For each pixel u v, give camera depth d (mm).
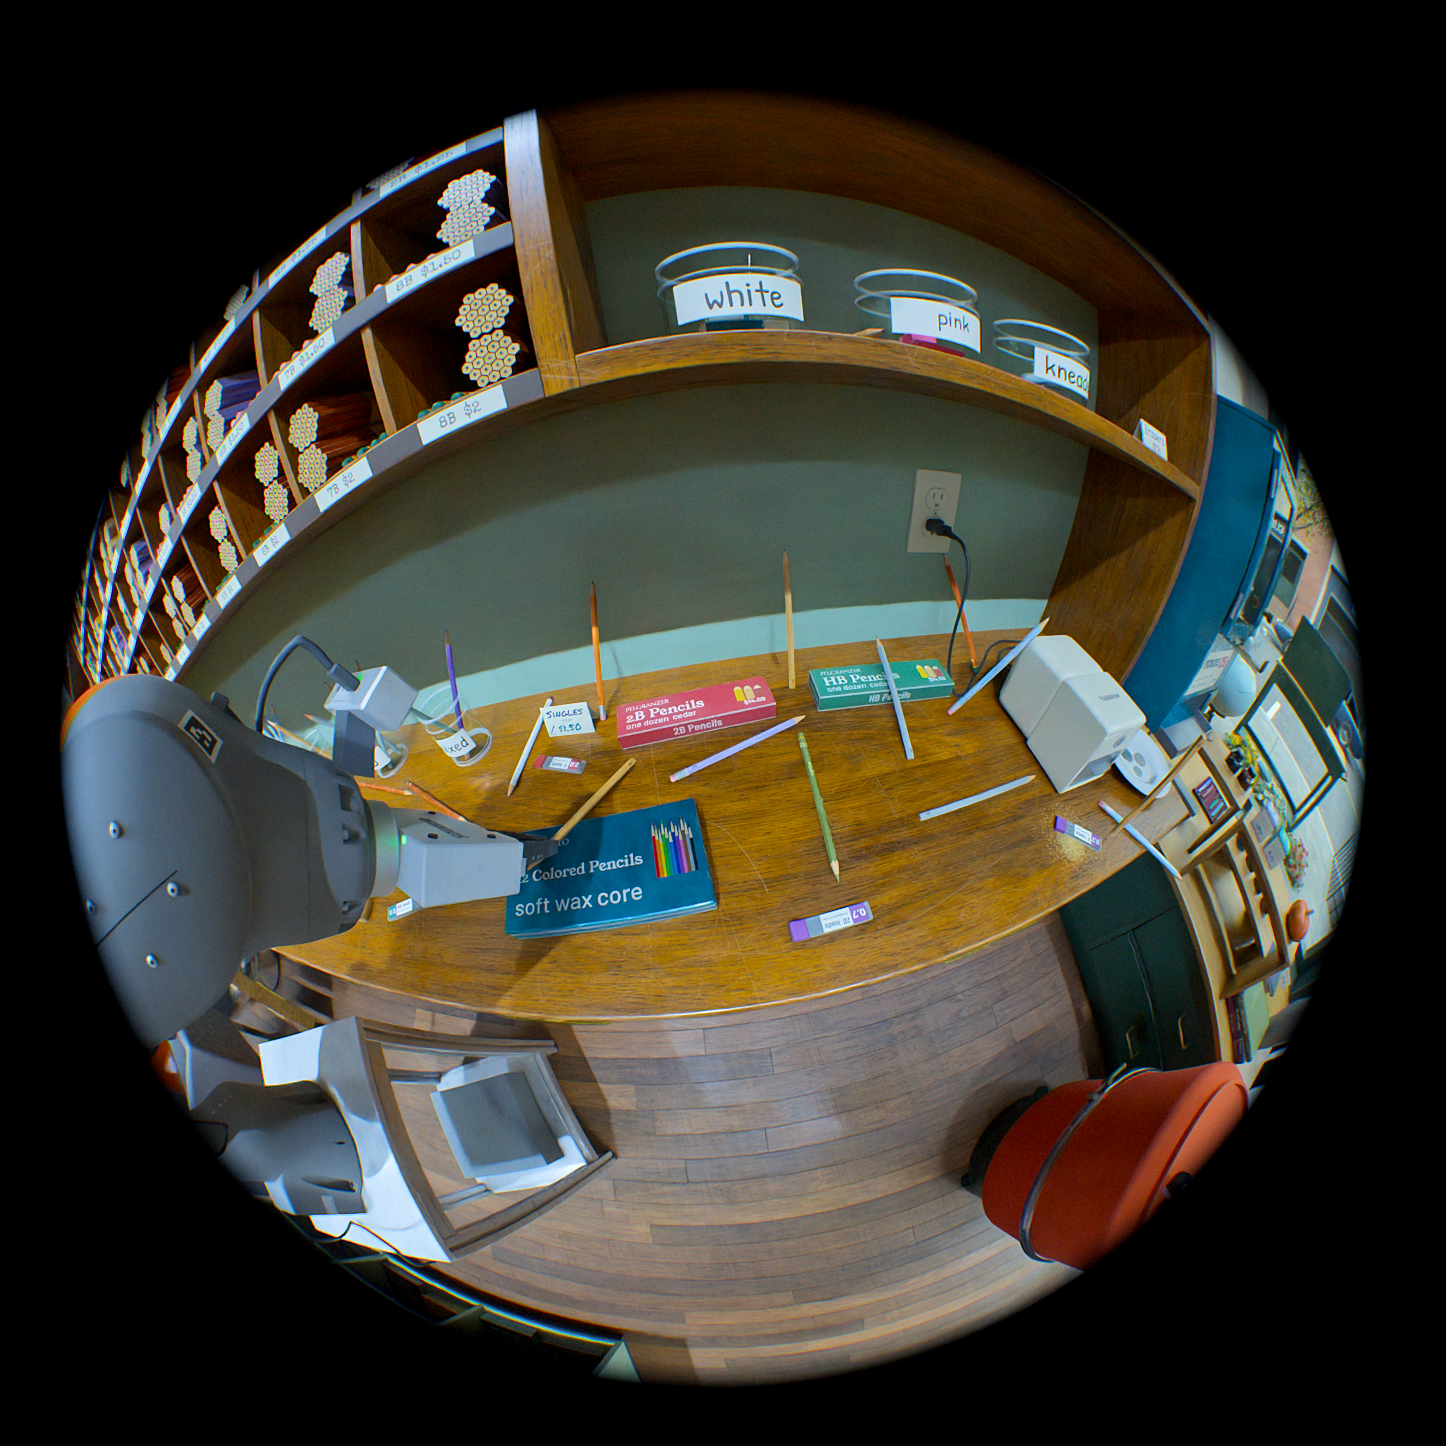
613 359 127
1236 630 160
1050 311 130
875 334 119
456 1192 323
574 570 405
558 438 290
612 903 289
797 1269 289
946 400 271
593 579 418
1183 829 482
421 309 81
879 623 508
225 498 82
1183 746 283
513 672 498
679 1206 499
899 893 289
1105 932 647
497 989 260
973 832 313
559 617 448
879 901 288
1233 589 135
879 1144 575
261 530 134
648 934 293
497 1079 608
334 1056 253
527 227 51
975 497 362
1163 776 274
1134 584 290
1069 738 291
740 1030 882
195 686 310
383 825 154
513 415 159
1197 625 216
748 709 429
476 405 128
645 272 169
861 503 376
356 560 319
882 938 266
